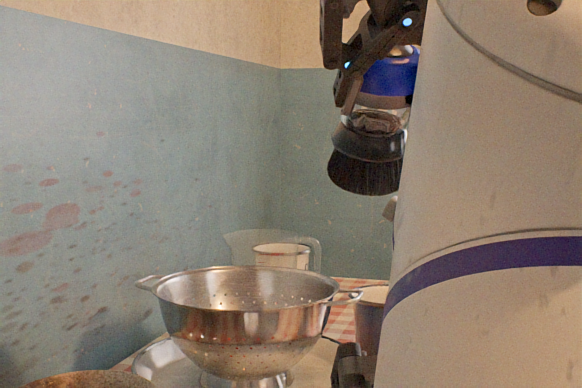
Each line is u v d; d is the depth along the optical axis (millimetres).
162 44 1192
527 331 139
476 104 158
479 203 164
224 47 1461
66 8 925
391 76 498
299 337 838
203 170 1377
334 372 392
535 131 148
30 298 873
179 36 1254
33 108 866
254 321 806
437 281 161
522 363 136
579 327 136
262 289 1023
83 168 976
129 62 1087
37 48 870
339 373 371
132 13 1091
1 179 814
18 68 837
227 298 1018
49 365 916
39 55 874
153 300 1192
